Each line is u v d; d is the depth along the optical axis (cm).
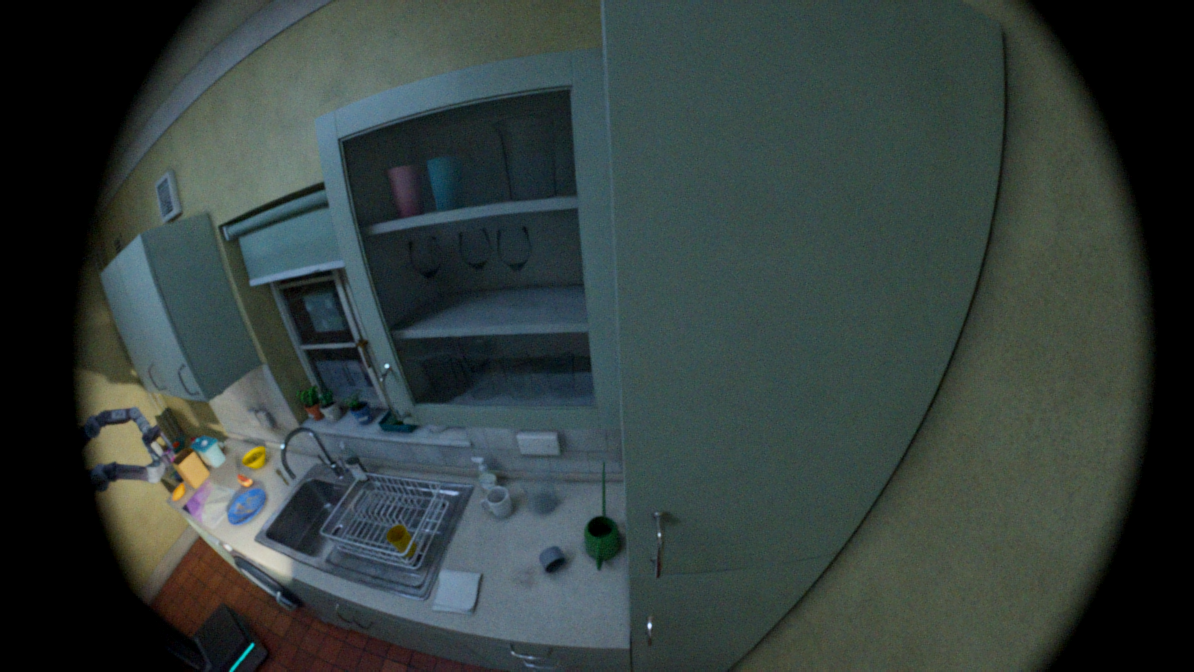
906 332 27.3
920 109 17.7
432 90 40.0
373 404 133.0
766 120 19.9
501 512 105.2
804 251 24.3
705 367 29.7
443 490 117.5
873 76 17.2
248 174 68.7
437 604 76.4
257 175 69.3
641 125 20.6
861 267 24.6
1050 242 15.1
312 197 76.4
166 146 55.6
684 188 22.6
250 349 98.9
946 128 18.0
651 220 23.8
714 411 32.1
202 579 107.6
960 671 16.9
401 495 114.1
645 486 37.6
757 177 21.9
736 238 24.2
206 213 71.8
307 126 64.5
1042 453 16.2
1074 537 10.5
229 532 80.2
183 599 86.6
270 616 109.3
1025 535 16.0
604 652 77.7
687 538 43.3
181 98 46.5
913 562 31.1
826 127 19.7
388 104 40.4
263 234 84.7
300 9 45.2
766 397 31.2
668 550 45.0
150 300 56.1
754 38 17.1
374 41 55.6
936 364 28.9
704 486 37.6
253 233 84.3
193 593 95.0
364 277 54.7
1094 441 10.7
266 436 127.6
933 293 25.2
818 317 27.0
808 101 18.9
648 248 24.8
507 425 70.4
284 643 98.8
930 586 26.9
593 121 43.0
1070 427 13.5
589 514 109.2
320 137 41.7
